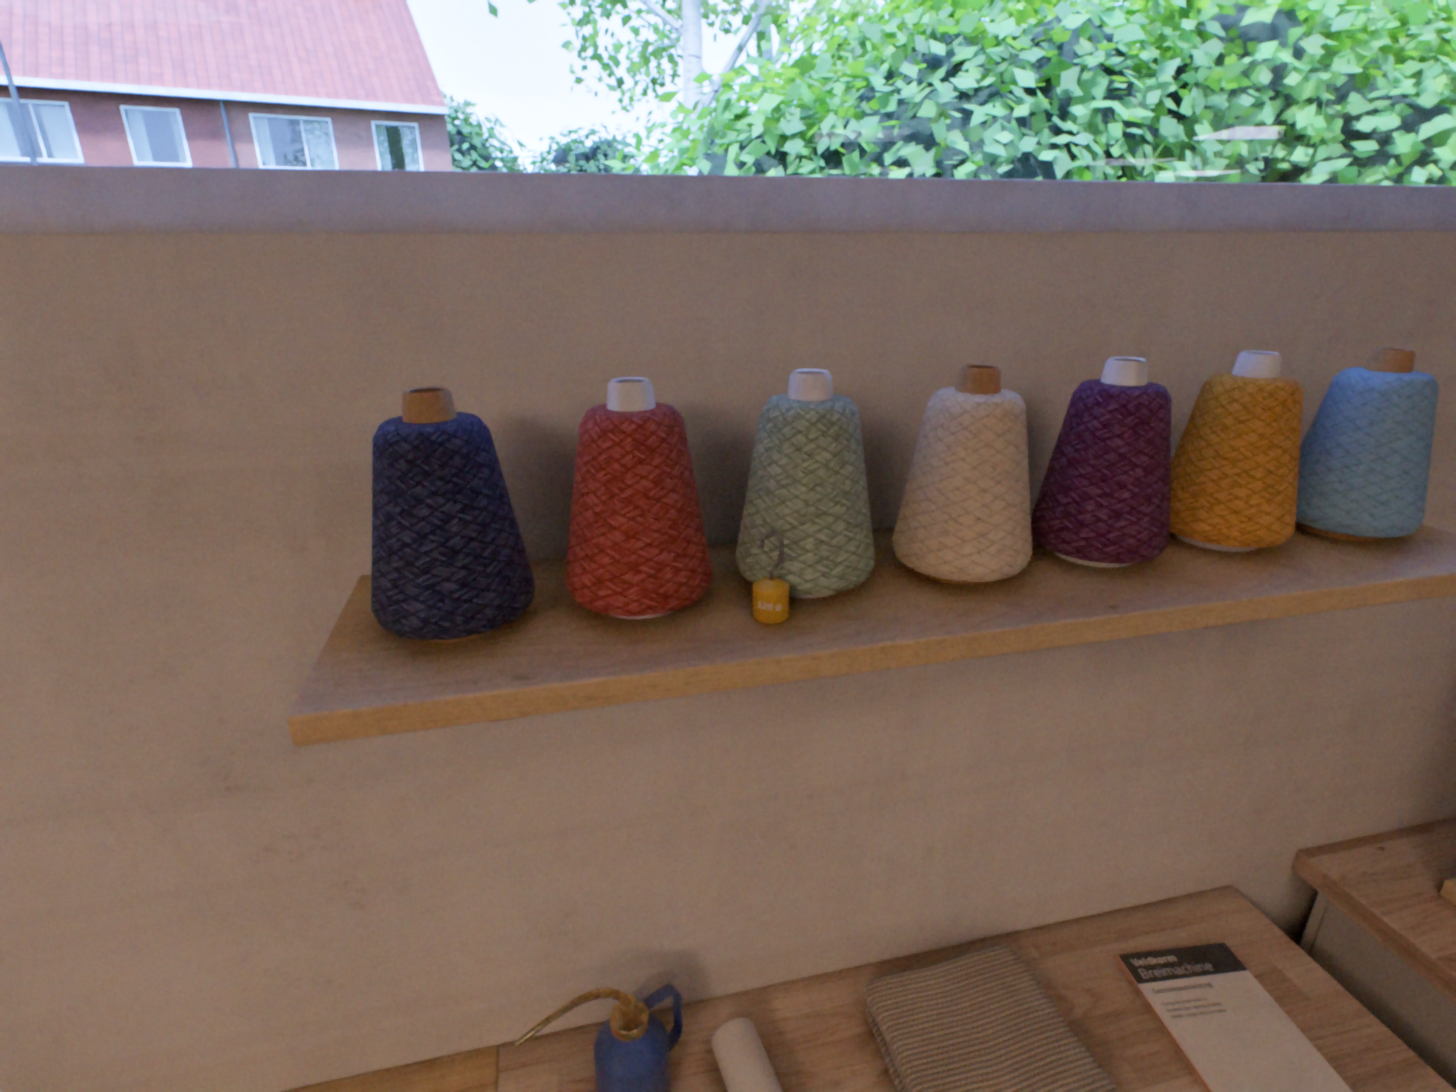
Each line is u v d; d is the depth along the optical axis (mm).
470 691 486
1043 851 983
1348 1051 870
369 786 732
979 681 859
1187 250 731
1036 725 903
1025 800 943
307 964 787
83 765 663
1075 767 942
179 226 618
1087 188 781
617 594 549
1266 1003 919
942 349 709
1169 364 771
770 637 551
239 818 713
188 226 620
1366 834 1132
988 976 912
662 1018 911
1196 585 631
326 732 469
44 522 590
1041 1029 849
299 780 714
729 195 705
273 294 572
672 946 894
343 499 635
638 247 619
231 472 608
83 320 551
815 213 728
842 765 857
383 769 729
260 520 626
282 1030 809
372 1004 824
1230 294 759
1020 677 871
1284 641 949
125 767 672
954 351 713
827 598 611
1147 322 749
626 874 841
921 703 851
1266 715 989
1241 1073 842
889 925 965
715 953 913
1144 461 622
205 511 614
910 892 953
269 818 720
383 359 605
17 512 584
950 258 681
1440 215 889
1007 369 732
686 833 840
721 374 670
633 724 775
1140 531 635
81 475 585
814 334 677
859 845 905
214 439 597
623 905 855
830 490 570
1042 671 875
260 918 755
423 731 725
